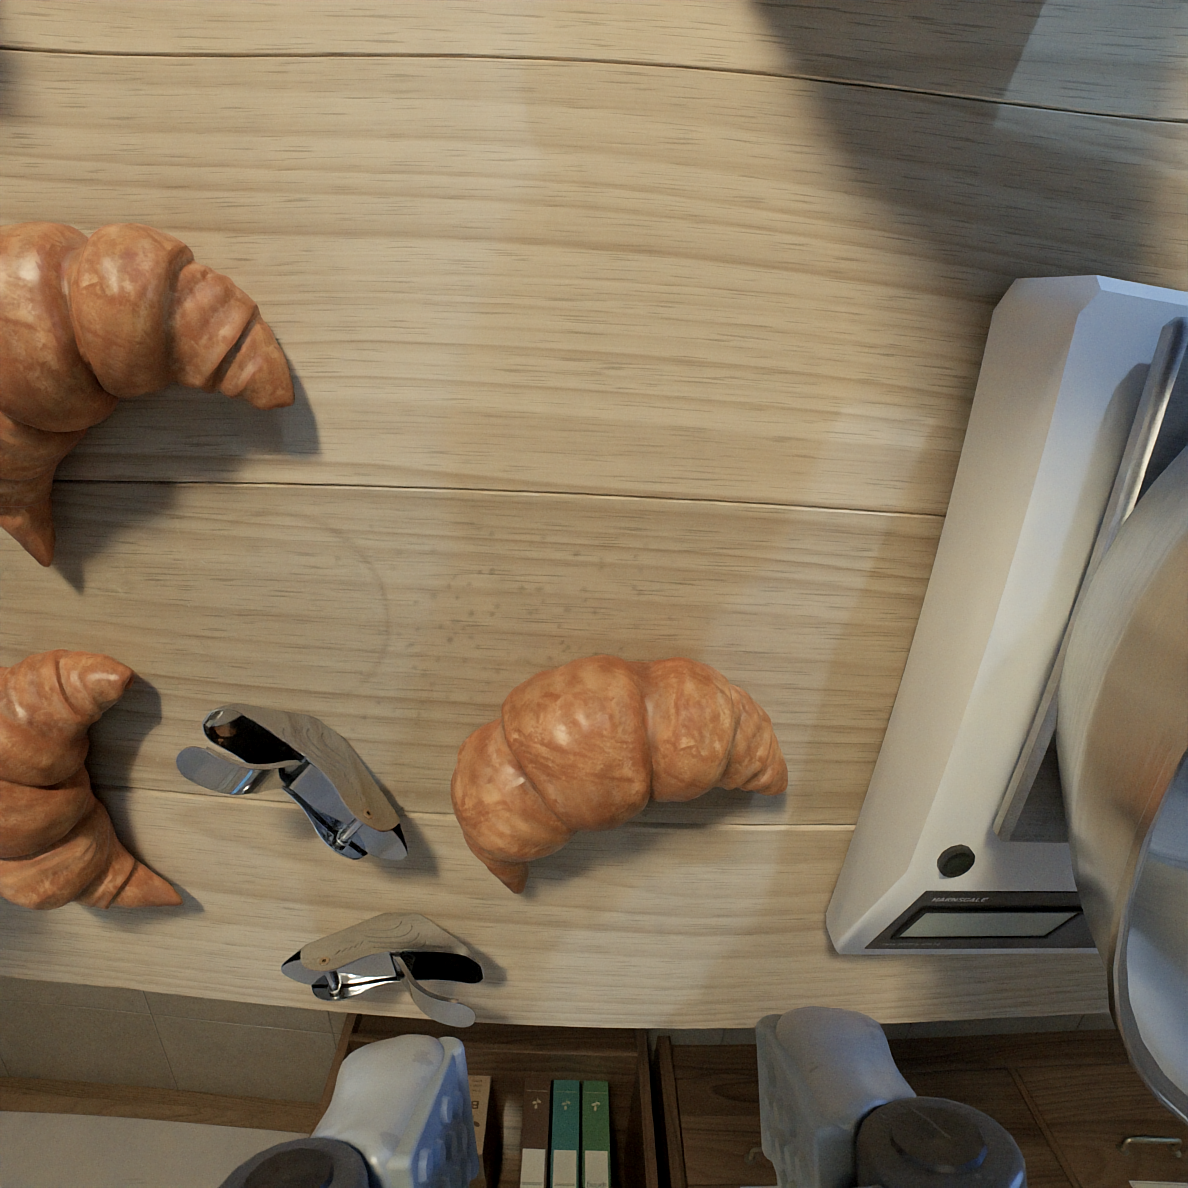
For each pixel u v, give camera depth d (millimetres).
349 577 273
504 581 274
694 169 223
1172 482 168
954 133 217
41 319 191
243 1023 1600
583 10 205
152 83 210
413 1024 1558
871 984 358
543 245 231
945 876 256
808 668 288
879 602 278
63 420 211
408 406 250
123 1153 1558
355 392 248
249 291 235
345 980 316
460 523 266
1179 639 134
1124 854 140
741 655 286
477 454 257
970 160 220
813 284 236
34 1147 1557
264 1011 1581
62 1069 1682
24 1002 1589
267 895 332
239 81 210
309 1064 1654
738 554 271
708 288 237
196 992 360
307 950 313
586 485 261
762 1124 77
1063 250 230
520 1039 1543
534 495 262
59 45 206
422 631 281
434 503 263
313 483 260
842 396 250
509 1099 1533
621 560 272
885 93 213
